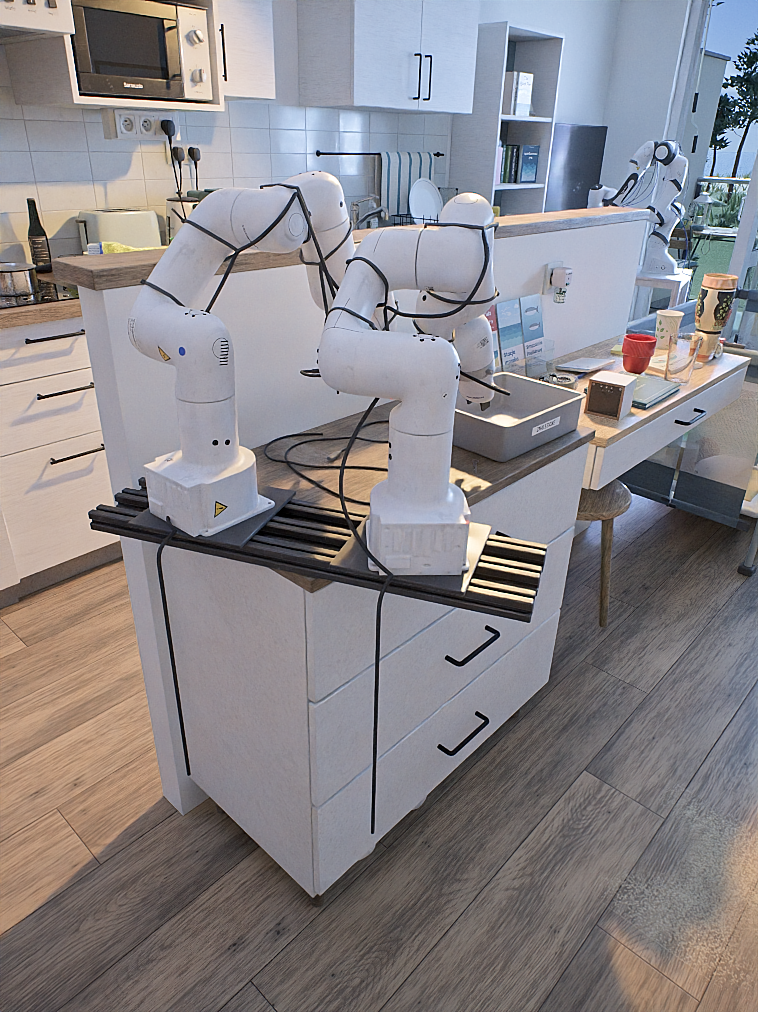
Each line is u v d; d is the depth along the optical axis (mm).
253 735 1218
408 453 851
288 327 1300
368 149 3352
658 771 1672
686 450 2470
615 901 1381
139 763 1658
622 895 1392
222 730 1303
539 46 3798
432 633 1237
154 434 1164
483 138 3624
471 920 1340
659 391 1768
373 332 831
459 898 1379
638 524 2769
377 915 1345
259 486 1097
